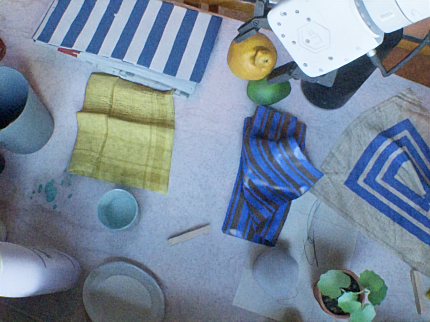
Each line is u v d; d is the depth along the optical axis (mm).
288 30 398
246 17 1828
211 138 635
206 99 658
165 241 578
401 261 580
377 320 550
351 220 597
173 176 611
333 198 608
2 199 588
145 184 603
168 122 631
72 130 630
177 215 592
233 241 582
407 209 606
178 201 599
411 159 628
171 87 647
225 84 668
